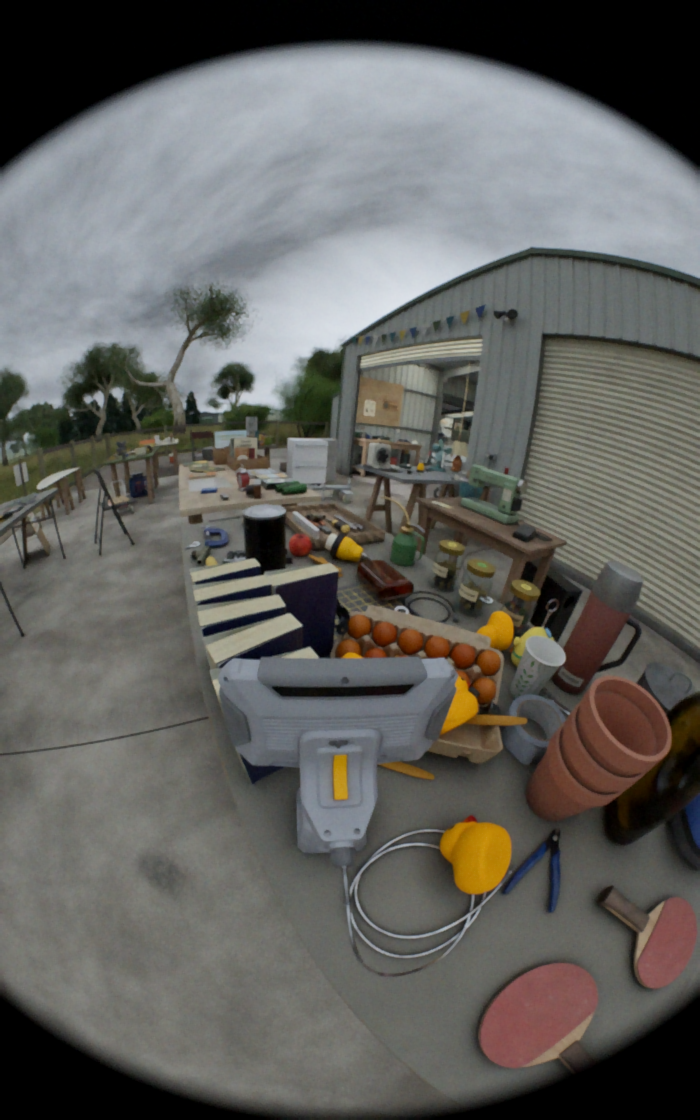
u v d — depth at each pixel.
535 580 1.757
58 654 1.273
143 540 2.778
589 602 0.452
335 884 0.227
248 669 0.180
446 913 0.191
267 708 0.179
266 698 0.178
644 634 1.981
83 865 0.461
